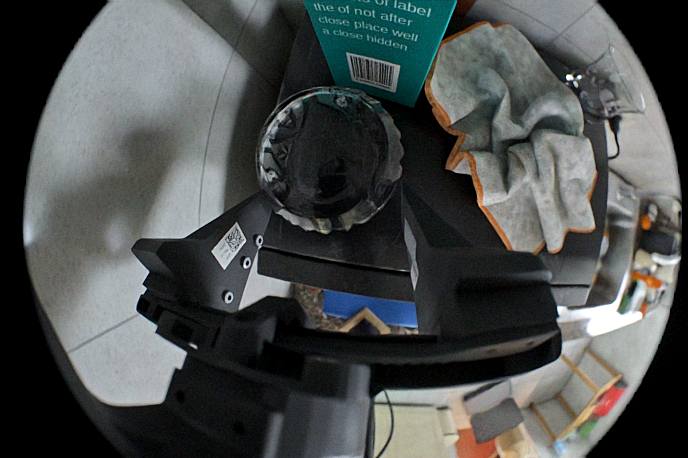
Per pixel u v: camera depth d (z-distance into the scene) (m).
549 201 0.136
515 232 0.175
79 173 0.052
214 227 0.090
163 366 0.121
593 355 1.081
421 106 0.176
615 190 0.359
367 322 0.452
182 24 0.086
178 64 0.105
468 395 1.409
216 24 0.120
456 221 0.184
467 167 0.166
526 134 0.141
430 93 0.137
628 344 0.642
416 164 0.183
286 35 0.246
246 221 0.107
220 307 0.090
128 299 0.097
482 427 1.219
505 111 0.141
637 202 0.336
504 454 0.867
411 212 0.089
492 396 1.354
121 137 0.080
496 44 0.134
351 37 0.101
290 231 0.200
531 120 0.135
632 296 0.355
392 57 0.111
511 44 0.136
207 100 0.154
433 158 0.180
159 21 0.064
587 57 0.115
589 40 0.085
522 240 0.174
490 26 0.129
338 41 0.108
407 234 0.101
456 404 1.469
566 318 0.423
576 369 1.009
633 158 0.225
